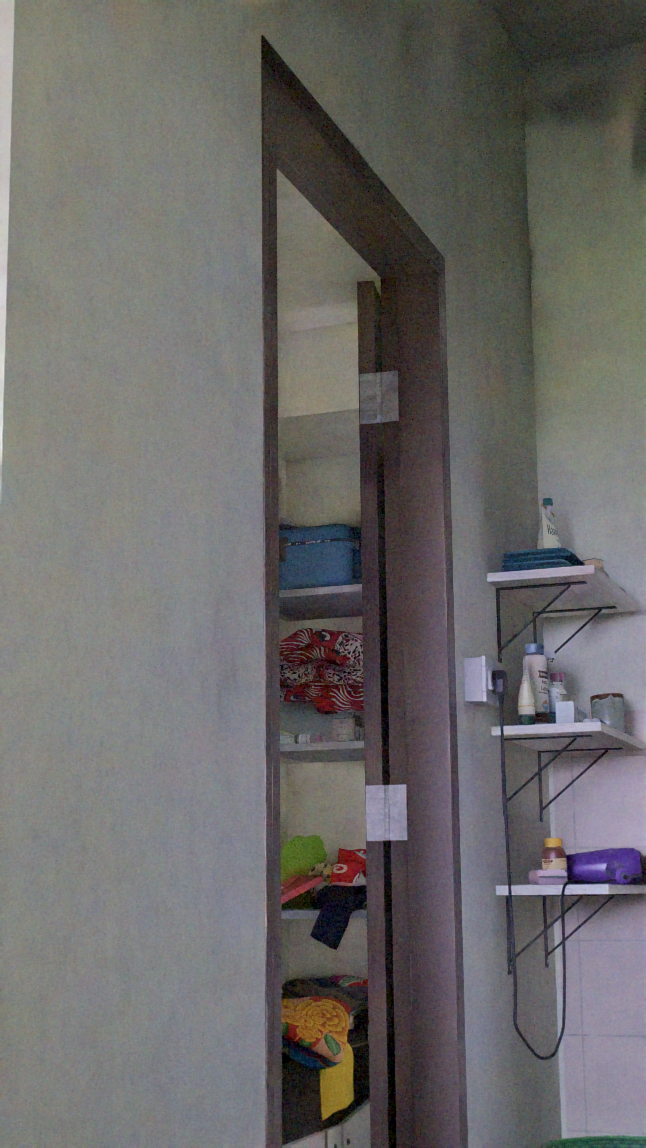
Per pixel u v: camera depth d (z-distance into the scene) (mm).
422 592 3075
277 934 2177
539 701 3367
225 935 2031
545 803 3684
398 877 3006
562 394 3883
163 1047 1852
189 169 2111
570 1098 3585
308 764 6263
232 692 2109
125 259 1918
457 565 3155
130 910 1804
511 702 3466
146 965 1829
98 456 1817
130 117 1960
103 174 1882
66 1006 1660
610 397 3840
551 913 3655
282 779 6232
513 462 3652
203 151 2158
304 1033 4553
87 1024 1696
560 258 3945
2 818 1575
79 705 1733
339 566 5808
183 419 2034
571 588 3430
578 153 3976
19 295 1683
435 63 3294
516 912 3368
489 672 3139
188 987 1923
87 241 1832
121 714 1820
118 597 1835
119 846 1791
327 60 2663
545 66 4048
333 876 5778
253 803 2144
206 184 2159
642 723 3674
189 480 2036
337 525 5844
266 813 2175
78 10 1856
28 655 1644
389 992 3024
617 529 3778
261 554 2237
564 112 4008
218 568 2098
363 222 2936
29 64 1740
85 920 1709
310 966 6119
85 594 1764
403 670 3073
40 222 1736
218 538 2106
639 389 3819
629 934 3603
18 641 1628
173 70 2088
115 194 1907
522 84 4054
